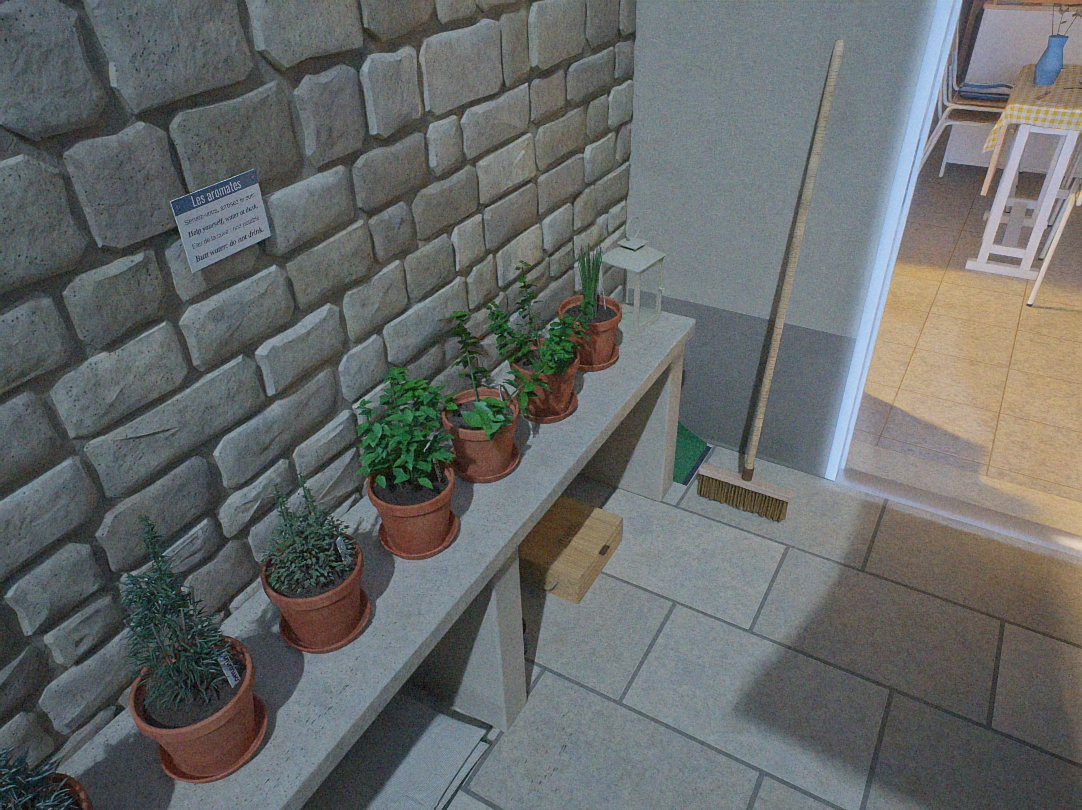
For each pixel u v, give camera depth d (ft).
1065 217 11.042
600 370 6.640
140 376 3.706
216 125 3.700
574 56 6.421
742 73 6.913
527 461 5.690
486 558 4.923
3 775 2.973
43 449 3.402
